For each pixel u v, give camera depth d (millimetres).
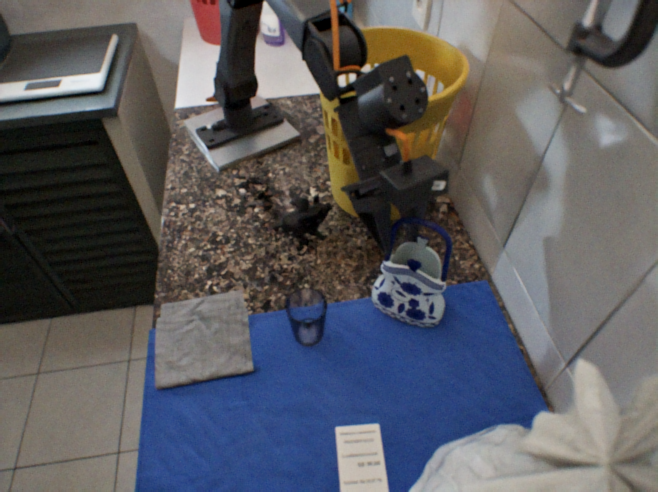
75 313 1786
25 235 1418
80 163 1255
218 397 630
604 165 467
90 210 1404
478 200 777
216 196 896
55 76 1164
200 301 734
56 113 1113
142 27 1461
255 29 776
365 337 690
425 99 505
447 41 812
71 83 1145
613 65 356
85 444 1460
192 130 1016
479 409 616
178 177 934
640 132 414
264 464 573
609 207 468
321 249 806
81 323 1757
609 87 444
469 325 701
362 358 667
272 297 740
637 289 444
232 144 981
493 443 445
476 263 782
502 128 664
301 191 903
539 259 613
